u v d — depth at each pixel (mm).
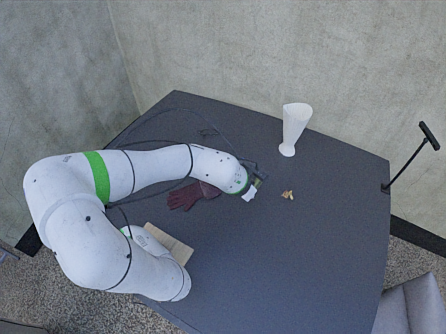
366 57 888
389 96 950
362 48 868
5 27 767
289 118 965
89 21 1376
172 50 1535
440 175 1002
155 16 1351
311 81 1179
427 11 505
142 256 331
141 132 1355
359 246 815
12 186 1284
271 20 1026
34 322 1185
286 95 1348
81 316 1316
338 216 920
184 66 1604
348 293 692
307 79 1185
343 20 822
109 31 1604
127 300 1446
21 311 1219
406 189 1264
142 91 2123
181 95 1623
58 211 250
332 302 679
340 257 795
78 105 1672
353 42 875
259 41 1162
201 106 1509
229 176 576
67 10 1147
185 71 1639
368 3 682
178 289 494
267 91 1405
